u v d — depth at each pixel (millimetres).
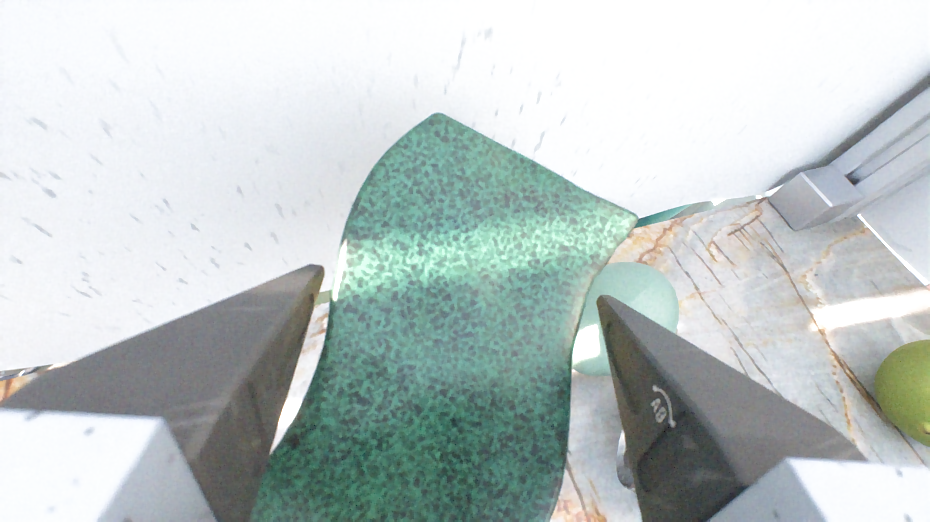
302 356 226
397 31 121
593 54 150
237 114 130
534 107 165
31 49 97
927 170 302
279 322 79
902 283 323
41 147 117
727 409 73
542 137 182
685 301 283
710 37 165
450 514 90
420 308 97
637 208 297
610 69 159
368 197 98
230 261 192
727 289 294
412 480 90
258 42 114
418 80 138
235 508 66
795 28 186
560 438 96
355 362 92
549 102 165
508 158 106
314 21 113
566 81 158
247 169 150
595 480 215
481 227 101
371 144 157
